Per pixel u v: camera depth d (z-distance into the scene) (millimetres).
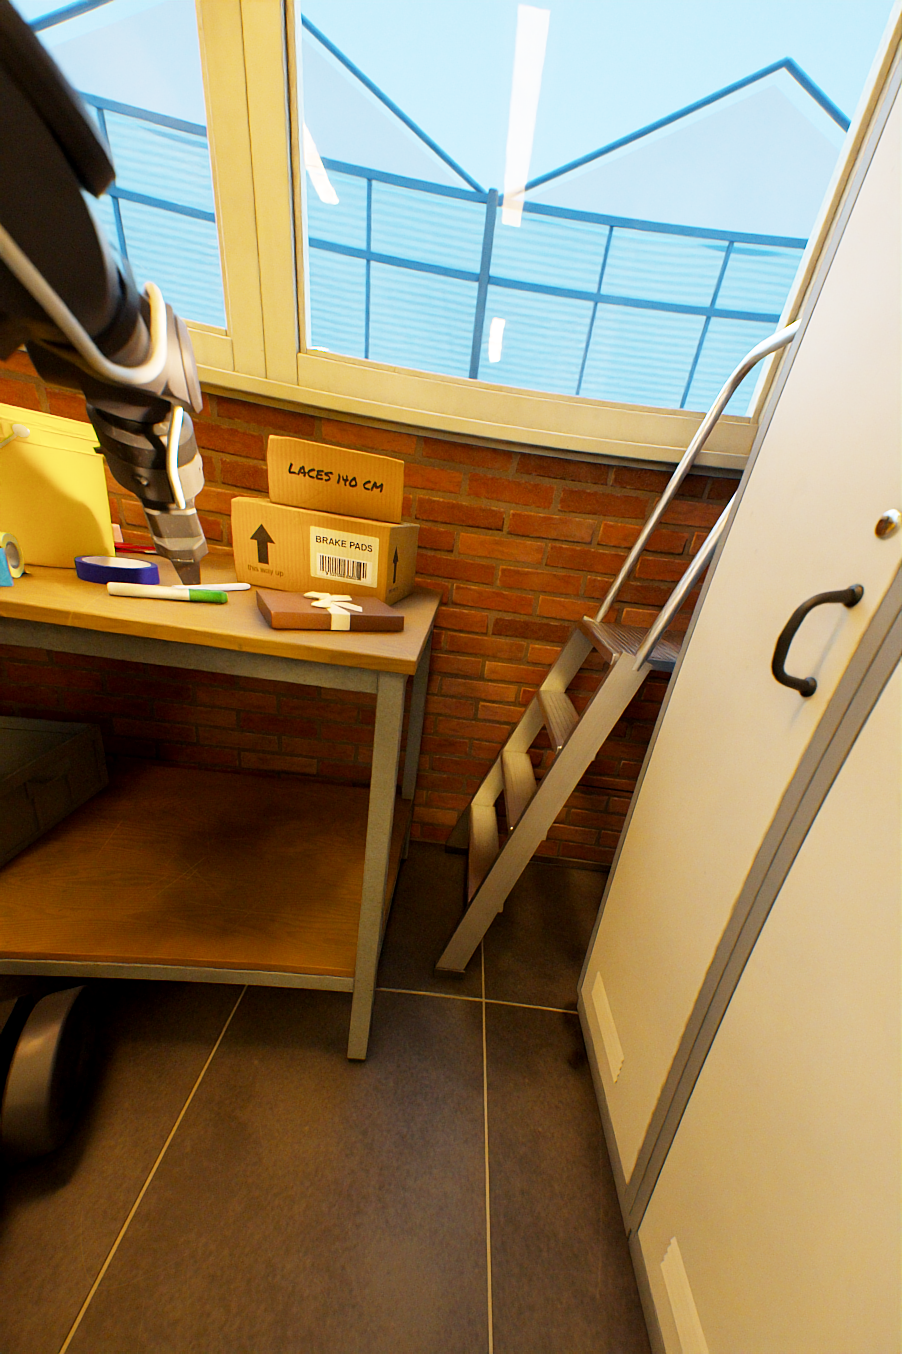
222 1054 929
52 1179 774
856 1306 411
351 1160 818
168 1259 715
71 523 767
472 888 1099
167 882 985
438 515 1163
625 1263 768
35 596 627
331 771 1443
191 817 1167
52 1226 734
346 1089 901
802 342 617
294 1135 837
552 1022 1060
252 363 1087
